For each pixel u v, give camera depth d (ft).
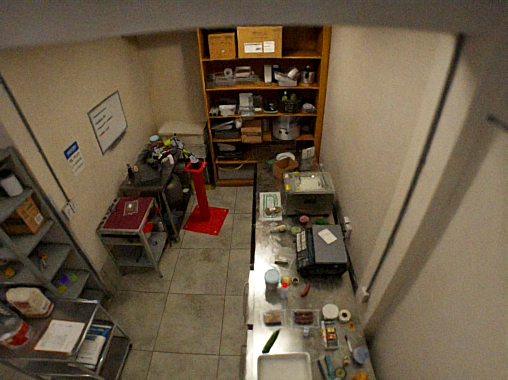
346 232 8.364
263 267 7.697
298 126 12.483
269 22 2.370
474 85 2.630
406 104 4.745
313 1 2.253
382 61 5.646
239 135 13.159
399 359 4.822
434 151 3.456
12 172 5.865
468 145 3.025
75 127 7.469
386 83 5.537
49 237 7.340
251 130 12.169
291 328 6.199
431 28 2.349
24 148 5.617
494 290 2.717
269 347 5.714
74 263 8.113
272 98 12.167
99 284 8.575
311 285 7.167
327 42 10.092
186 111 13.489
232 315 8.763
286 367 5.447
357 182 7.732
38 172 6.039
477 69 2.570
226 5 2.276
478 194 3.004
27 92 5.665
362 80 6.983
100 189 8.835
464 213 3.257
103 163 9.042
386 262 5.010
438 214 3.736
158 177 9.786
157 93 12.874
